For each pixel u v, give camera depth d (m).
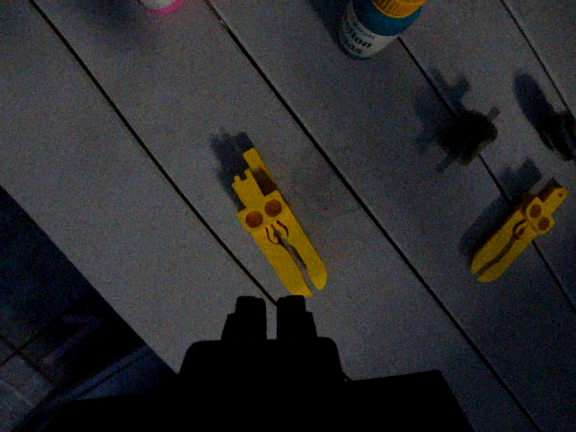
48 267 0.698
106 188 0.238
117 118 0.238
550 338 0.306
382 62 0.266
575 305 0.311
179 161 0.247
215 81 0.248
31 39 0.225
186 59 0.244
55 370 0.710
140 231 0.244
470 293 0.288
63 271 0.703
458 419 0.071
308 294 0.255
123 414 0.068
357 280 0.272
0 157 0.225
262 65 0.252
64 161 0.232
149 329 0.247
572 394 0.314
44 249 0.695
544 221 0.284
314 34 0.257
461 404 0.295
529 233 0.283
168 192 0.246
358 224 0.270
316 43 0.258
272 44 0.253
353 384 0.080
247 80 0.252
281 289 0.263
